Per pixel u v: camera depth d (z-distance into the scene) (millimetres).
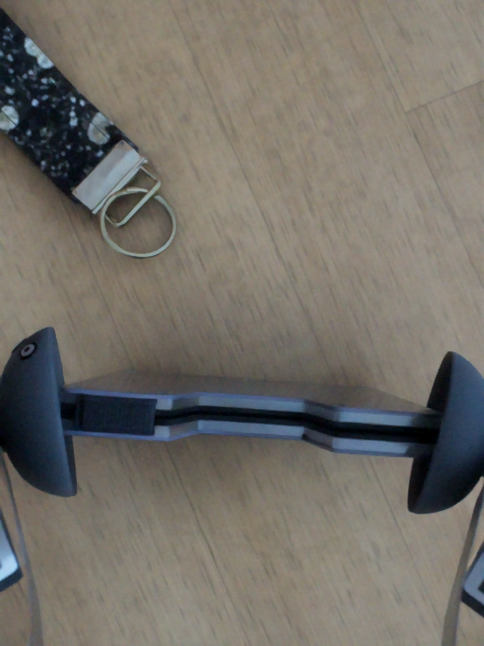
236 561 146
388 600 147
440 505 93
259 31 154
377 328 151
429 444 95
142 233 150
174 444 147
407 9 157
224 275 150
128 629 144
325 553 147
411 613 147
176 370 148
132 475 146
